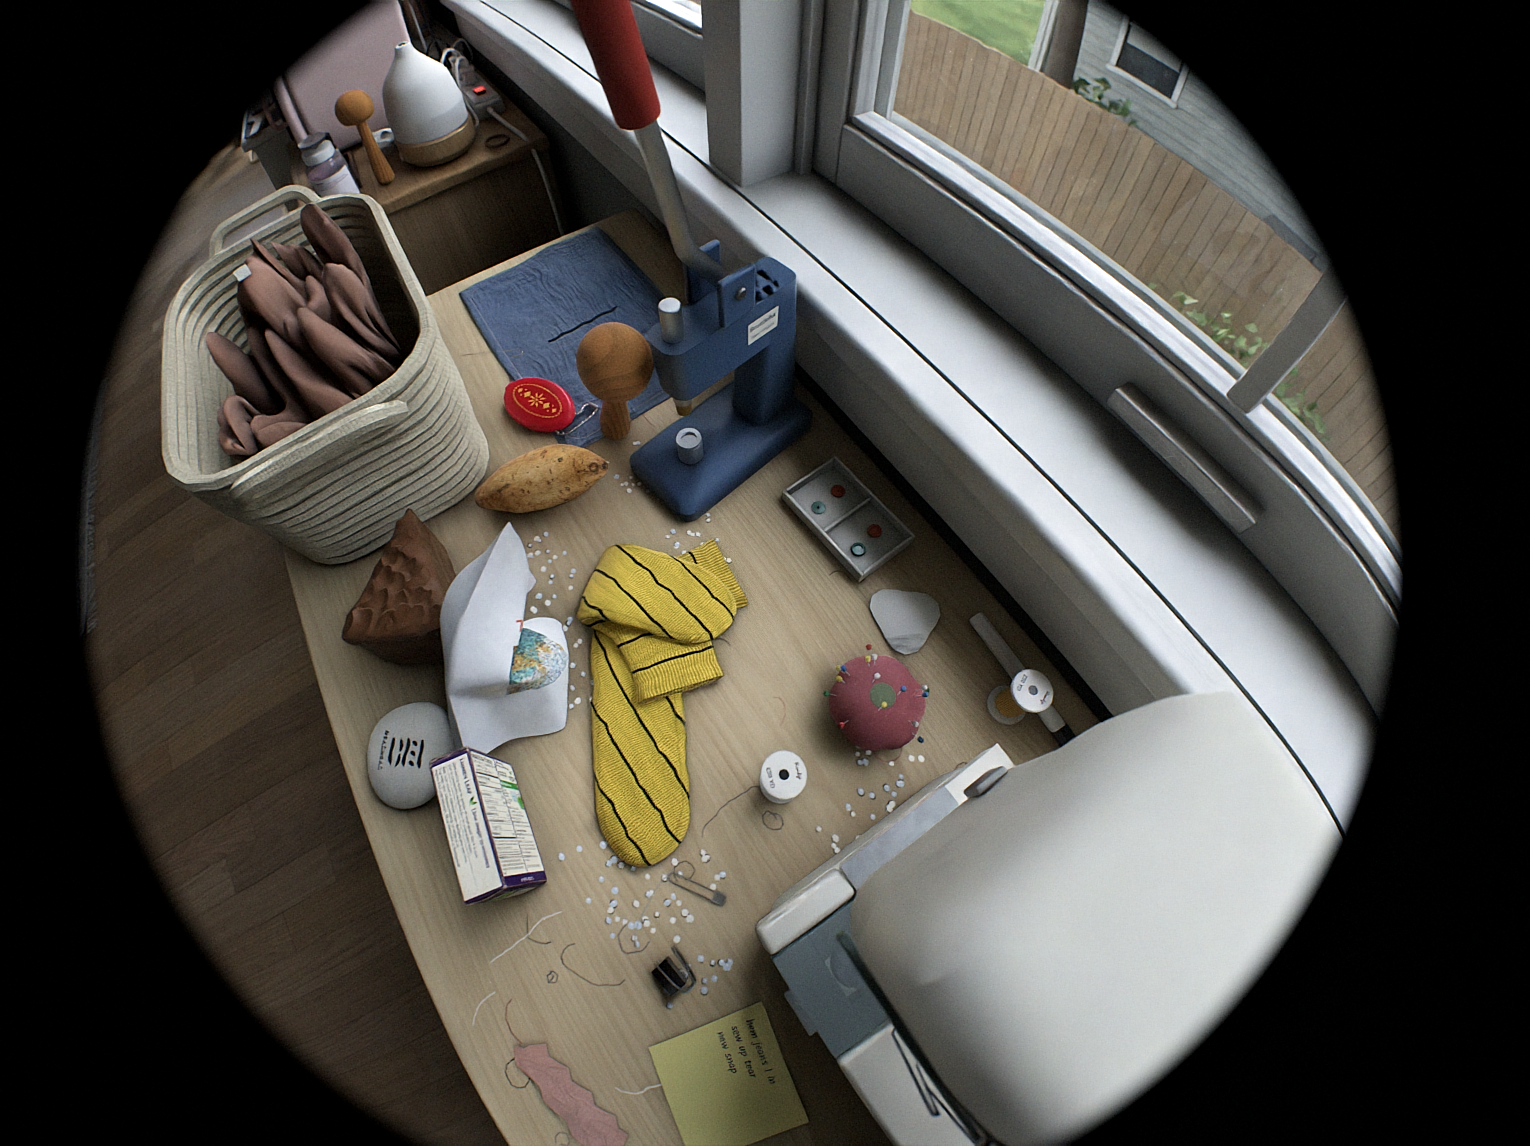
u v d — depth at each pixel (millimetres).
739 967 347
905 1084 257
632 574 434
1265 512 319
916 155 424
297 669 1206
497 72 956
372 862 1035
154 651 1223
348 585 468
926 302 442
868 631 444
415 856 376
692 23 555
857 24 391
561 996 340
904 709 380
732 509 494
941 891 139
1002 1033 102
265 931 966
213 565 1326
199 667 1207
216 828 1050
